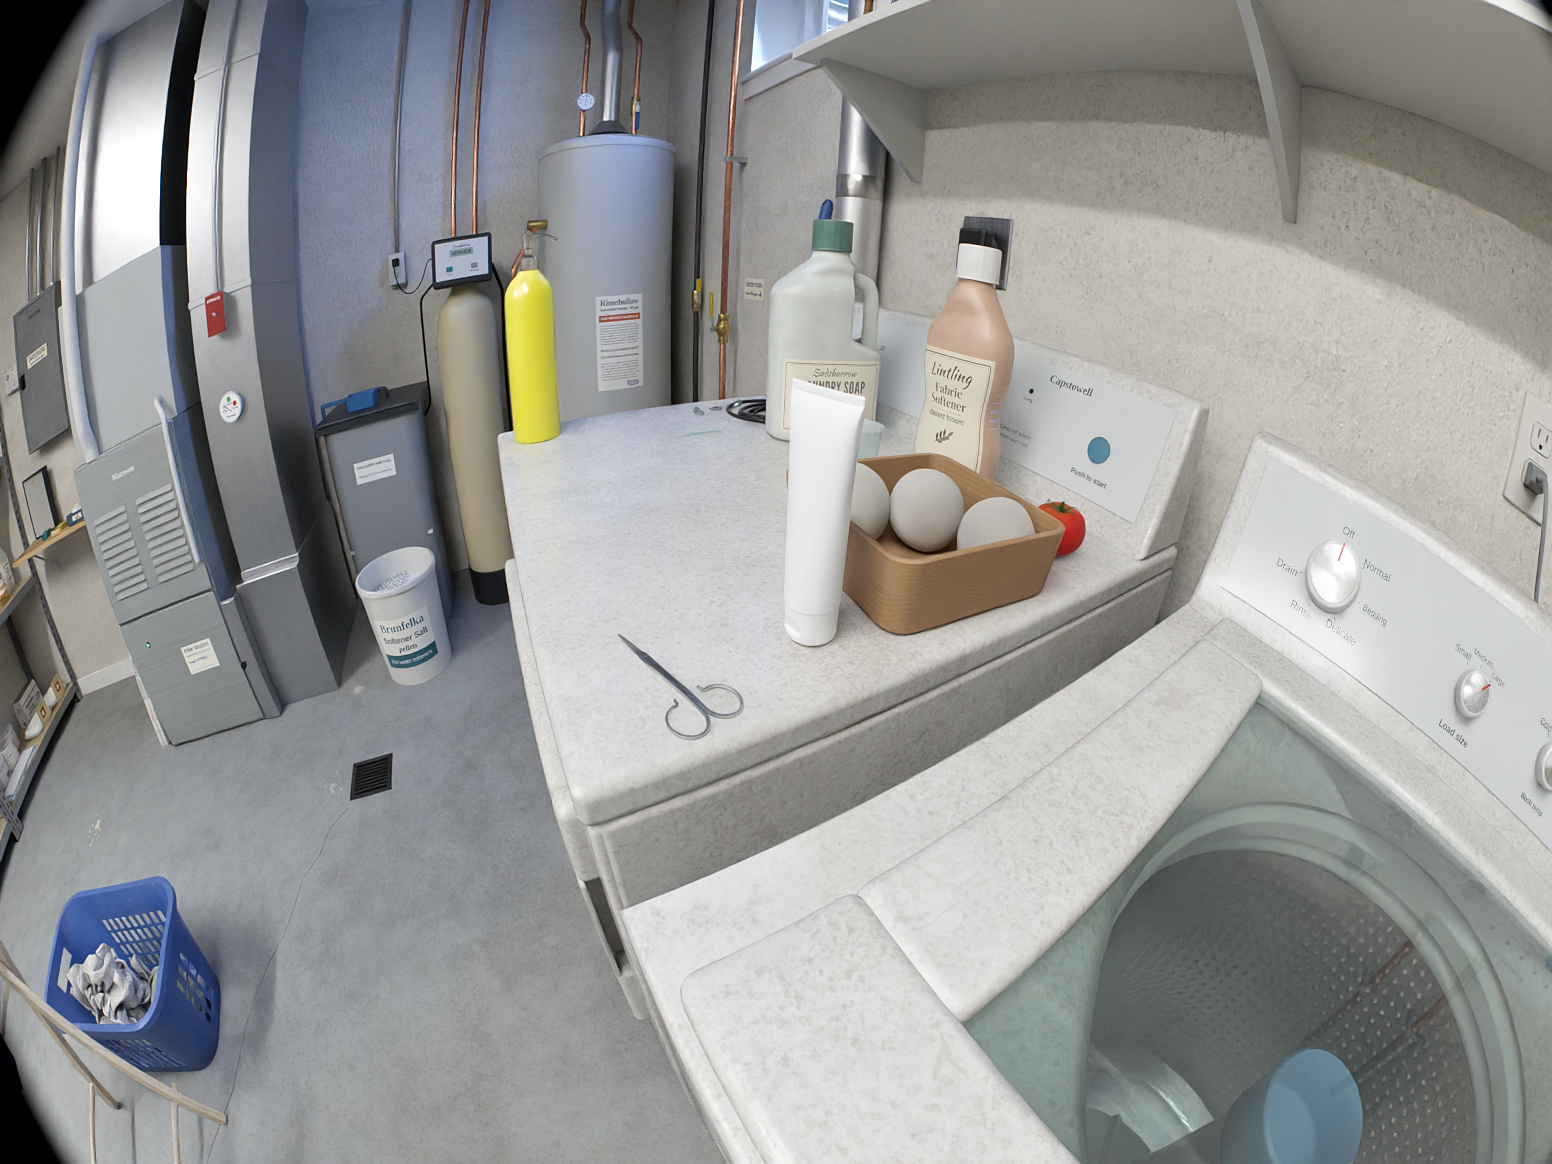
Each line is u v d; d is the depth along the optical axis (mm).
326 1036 675
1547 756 149
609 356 1753
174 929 511
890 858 255
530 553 476
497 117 1527
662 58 1737
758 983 177
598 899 539
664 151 1560
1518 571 251
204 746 1151
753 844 367
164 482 864
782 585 458
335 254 1400
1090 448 605
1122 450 576
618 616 405
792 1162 126
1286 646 397
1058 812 248
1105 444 590
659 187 1605
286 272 1176
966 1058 155
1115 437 584
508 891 1107
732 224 1593
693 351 1953
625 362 1790
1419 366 329
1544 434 190
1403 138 239
